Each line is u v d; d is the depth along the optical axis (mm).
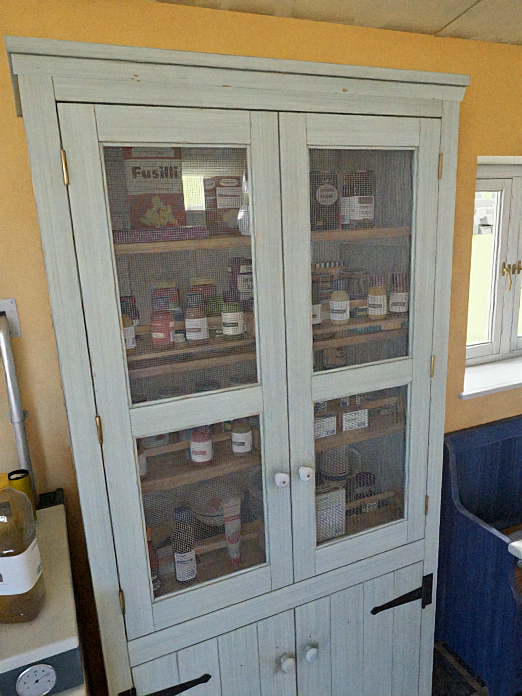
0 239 1242
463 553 1892
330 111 1002
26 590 913
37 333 1320
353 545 1268
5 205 1231
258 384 1071
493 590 1777
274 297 1038
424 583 1390
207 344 1014
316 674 1311
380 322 1183
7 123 1197
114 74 834
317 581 1246
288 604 1224
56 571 1066
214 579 1131
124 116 856
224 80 905
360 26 1496
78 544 1484
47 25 1188
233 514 1161
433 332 1227
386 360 1192
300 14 1397
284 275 1038
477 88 1707
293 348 1081
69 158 836
